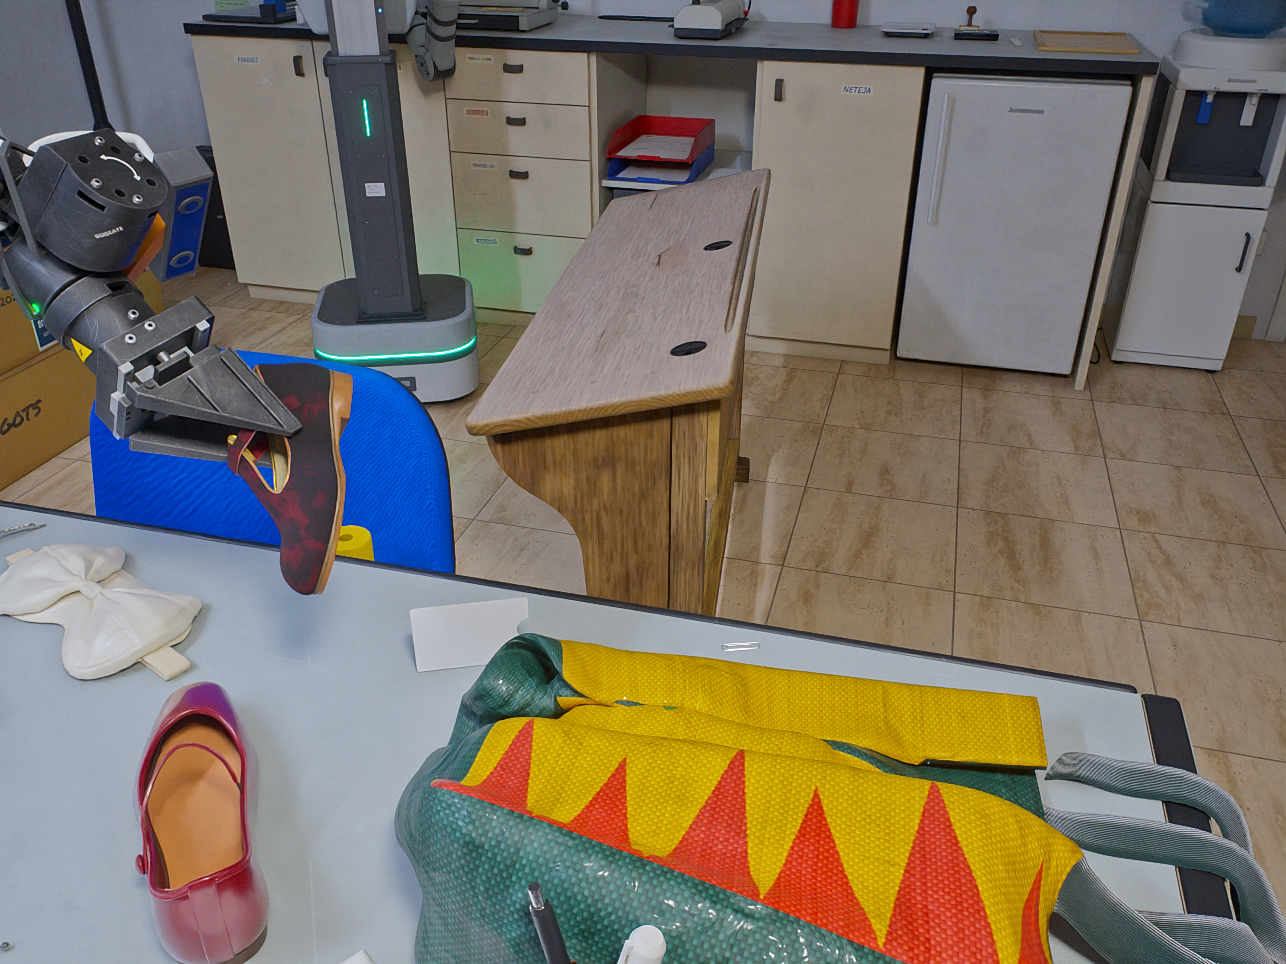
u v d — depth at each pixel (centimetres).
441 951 57.3
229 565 97.6
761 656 86.4
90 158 65.5
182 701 75.5
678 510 151.1
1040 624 212.9
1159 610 217.2
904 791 61.3
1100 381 317.0
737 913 51.1
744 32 314.8
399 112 263.4
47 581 90.9
